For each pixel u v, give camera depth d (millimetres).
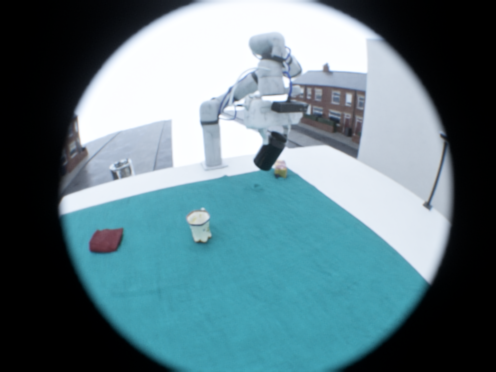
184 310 327
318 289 380
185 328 288
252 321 317
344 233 535
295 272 428
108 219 565
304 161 1050
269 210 650
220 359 236
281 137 557
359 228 555
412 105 2010
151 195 722
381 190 778
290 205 676
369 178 886
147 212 621
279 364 228
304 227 573
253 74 709
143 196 714
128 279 368
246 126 461
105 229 512
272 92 451
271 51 425
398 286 340
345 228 561
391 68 2076
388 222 574
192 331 285
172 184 807
